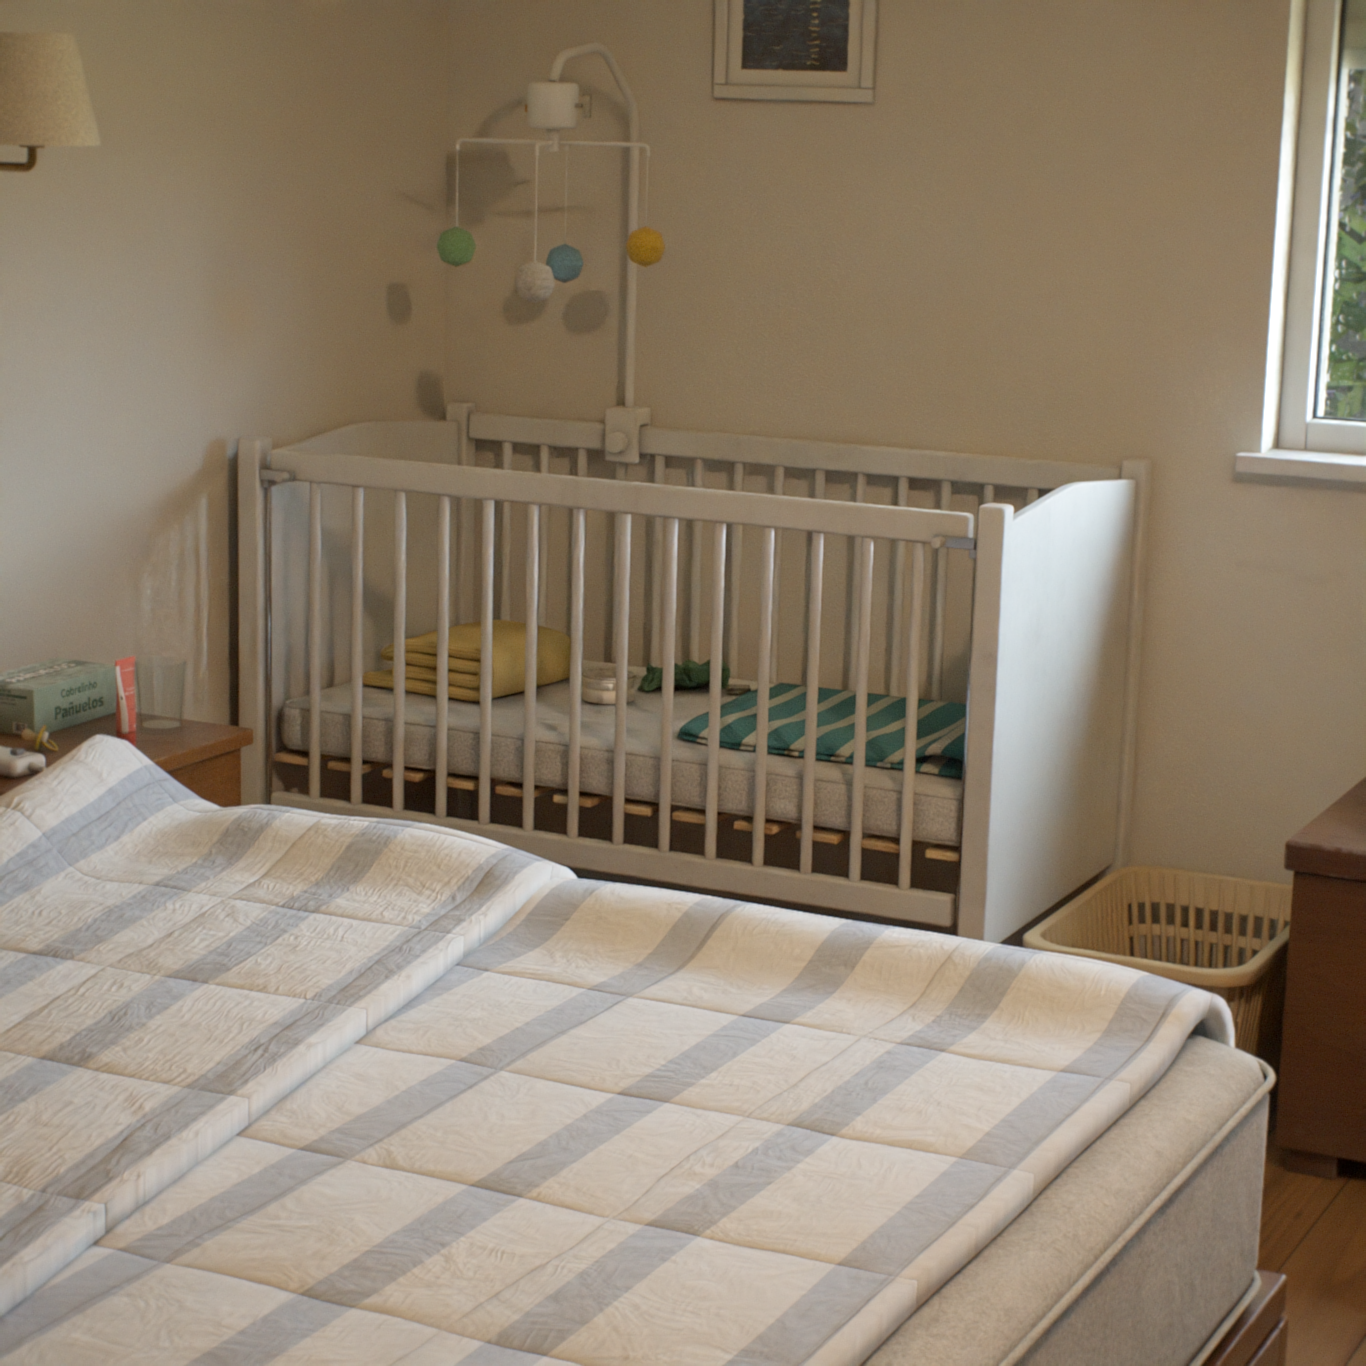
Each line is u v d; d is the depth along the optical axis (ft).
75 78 11.966
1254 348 14.685
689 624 16.365
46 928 9.171
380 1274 6.826
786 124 15.594
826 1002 8.946
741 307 15.892
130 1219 7.111
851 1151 7.685
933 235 15.335
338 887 9.721
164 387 14.420
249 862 9.963
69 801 10.096
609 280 16.218
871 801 13.731
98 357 13.927
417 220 16.339
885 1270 6.916
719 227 15.869
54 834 9.890
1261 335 14.658
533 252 16.399
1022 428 15.300
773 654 16.007
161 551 14.551
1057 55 14.875
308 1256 6.919
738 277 15.870
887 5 15.231
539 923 9.598
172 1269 6.823
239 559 14.939
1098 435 15.123
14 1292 6.539
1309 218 14.731
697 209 15.909
